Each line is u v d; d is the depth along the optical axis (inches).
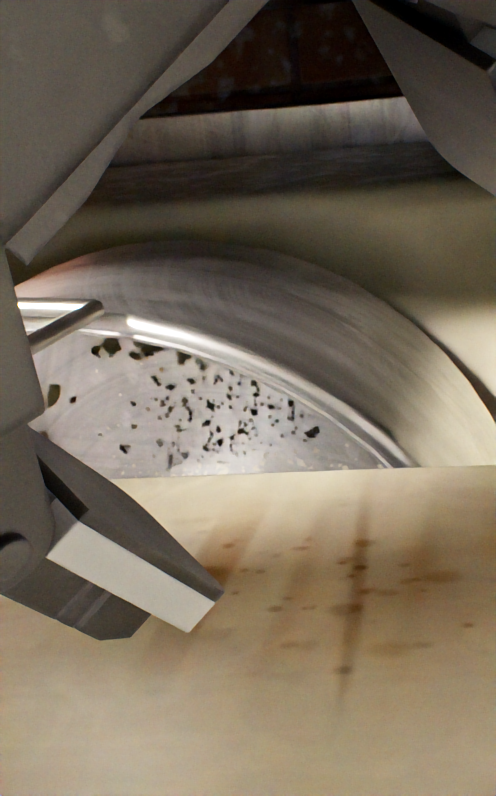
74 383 34.11
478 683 10.08
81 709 10.28
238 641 11.16
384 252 33.13
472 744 9.26
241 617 11.61
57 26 4.21
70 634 11.61
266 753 9.40
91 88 4.43
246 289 27.76
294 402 33.24
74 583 6.25
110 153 4.71
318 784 8.96
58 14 4.18
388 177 34.47
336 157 40.69
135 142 45.74
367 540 12.93
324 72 51.86
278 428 33.49
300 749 9.41
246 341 24.44
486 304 33.04
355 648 10.83
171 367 33.56
